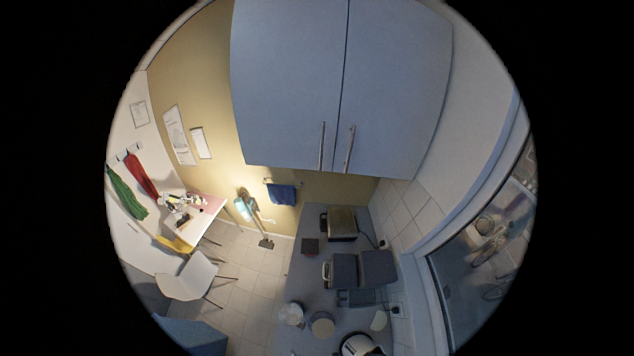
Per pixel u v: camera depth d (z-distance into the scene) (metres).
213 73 0.387
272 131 0.361
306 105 0.307
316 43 0.188
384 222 0.690
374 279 0.311
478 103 0.104
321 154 0.360
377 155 0.389
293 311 0.267
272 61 0.219
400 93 0.250
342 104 0.299
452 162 0.244
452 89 0.179
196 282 0.493
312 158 0.418
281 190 0.874
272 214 1.227
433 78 0.186
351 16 0.121
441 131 0.281
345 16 0.123
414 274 0.347
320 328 0.243
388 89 0.251
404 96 0.253
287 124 0.346
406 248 0.424
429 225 0.324
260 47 0.184
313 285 0.489
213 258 1.046
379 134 0.342
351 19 0.128
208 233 1.329
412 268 0.374
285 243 1.503
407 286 0.309
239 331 0.431
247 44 0.170
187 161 0.837
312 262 0.604
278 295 0.909
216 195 1.151
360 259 0.388
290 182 0.920
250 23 0.120
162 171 0.727
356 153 0.393
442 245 0.295
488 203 0.135
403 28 0.112
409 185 0.491
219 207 1.022
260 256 1.278
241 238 1.433
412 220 0.432
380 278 0.311
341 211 0.834
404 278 0.344
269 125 0.348
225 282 0.852
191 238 0.637
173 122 0.537
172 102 0.418
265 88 0.272
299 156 0.416
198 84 0.405
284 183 0.931
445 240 0.274
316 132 0.359
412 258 0.417
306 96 0.290
